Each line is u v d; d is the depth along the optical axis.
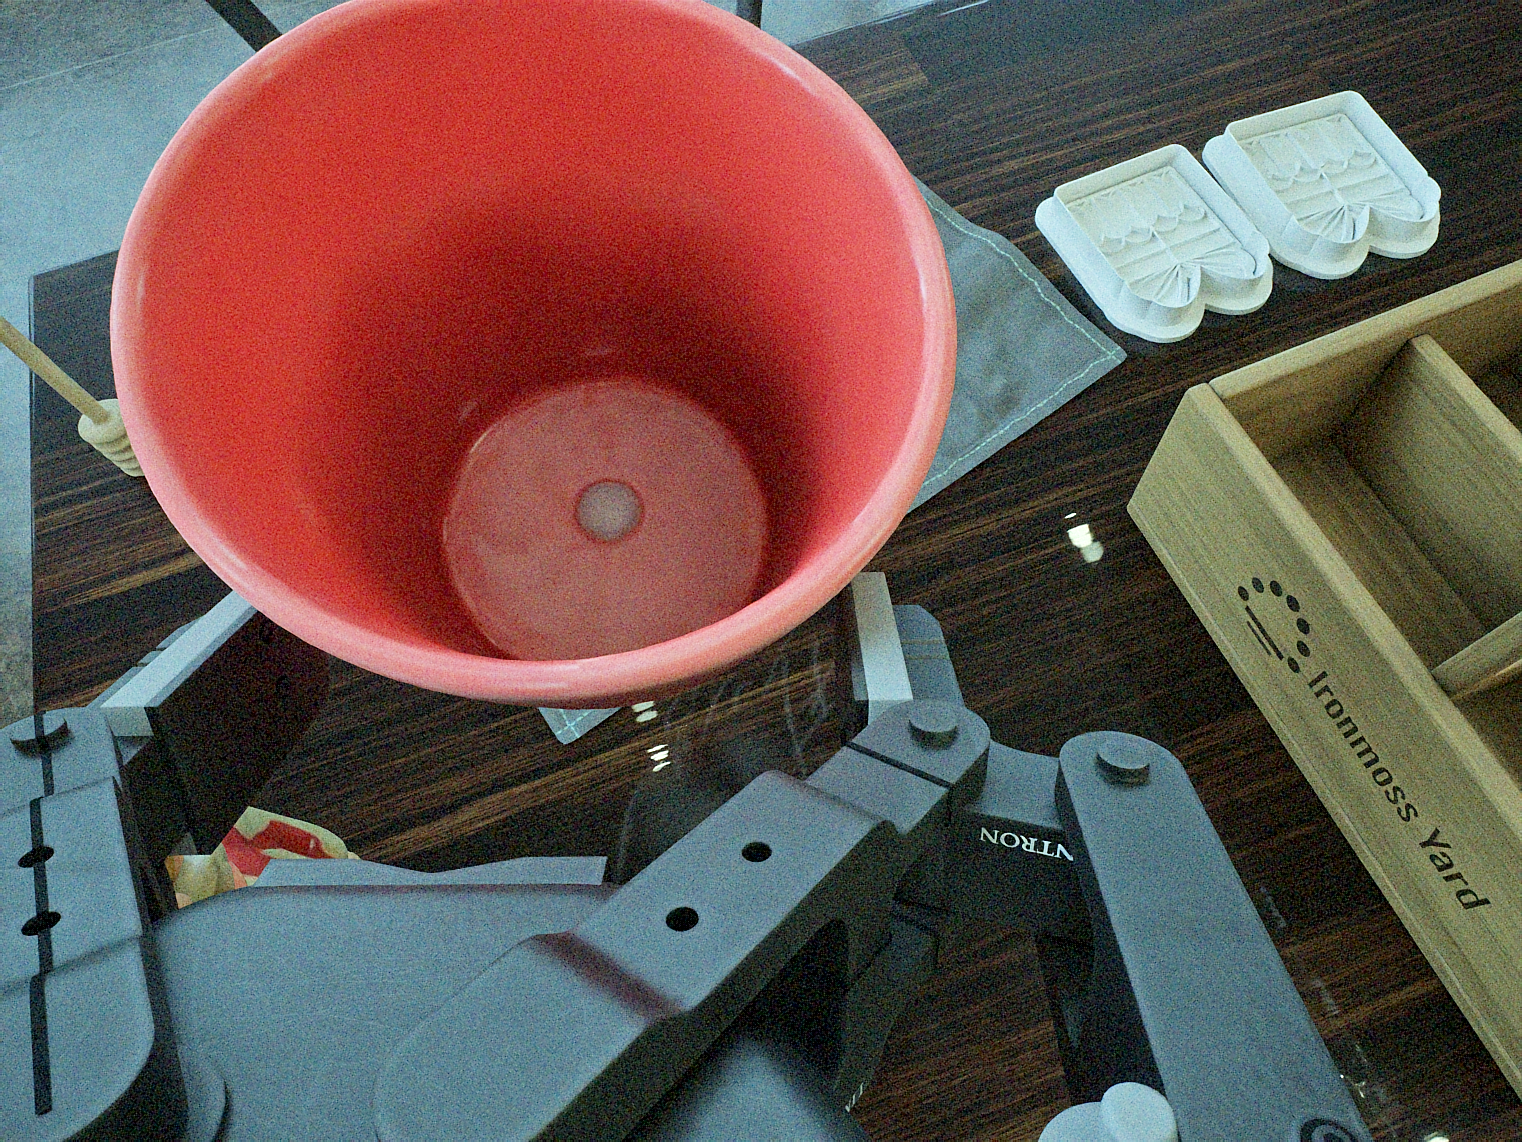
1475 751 0.234
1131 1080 0.071
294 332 0.150
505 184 0.165
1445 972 0.271
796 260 0.161
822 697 0.325
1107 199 0.404
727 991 0.067
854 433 0.153
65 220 1.565
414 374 0.184
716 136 0.153
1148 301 0.371
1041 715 0.317
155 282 0.122
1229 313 0.381
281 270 0.145
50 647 0.353
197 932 0.078
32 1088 0.057
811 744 0.318
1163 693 0.317
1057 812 0.097
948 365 0.125
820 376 0.170
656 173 0.164
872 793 0.092
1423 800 0.252
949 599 0.337
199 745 0.117
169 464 0.113
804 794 0.084
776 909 0.072
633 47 0.144
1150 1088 0.064
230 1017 0.071
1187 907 0.078
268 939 0.078
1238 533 0.286
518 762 0.322
